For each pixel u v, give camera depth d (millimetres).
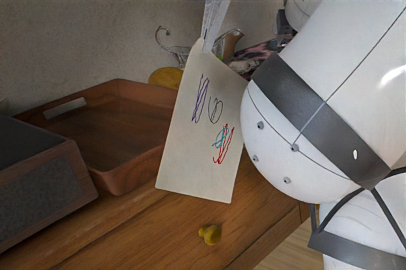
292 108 222
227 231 724
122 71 902
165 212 590
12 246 449
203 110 593
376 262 352
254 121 239
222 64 608
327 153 227
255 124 239
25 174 422
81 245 473
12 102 721
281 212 859
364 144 231
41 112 730
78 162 473
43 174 439
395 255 358
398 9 216
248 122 245
